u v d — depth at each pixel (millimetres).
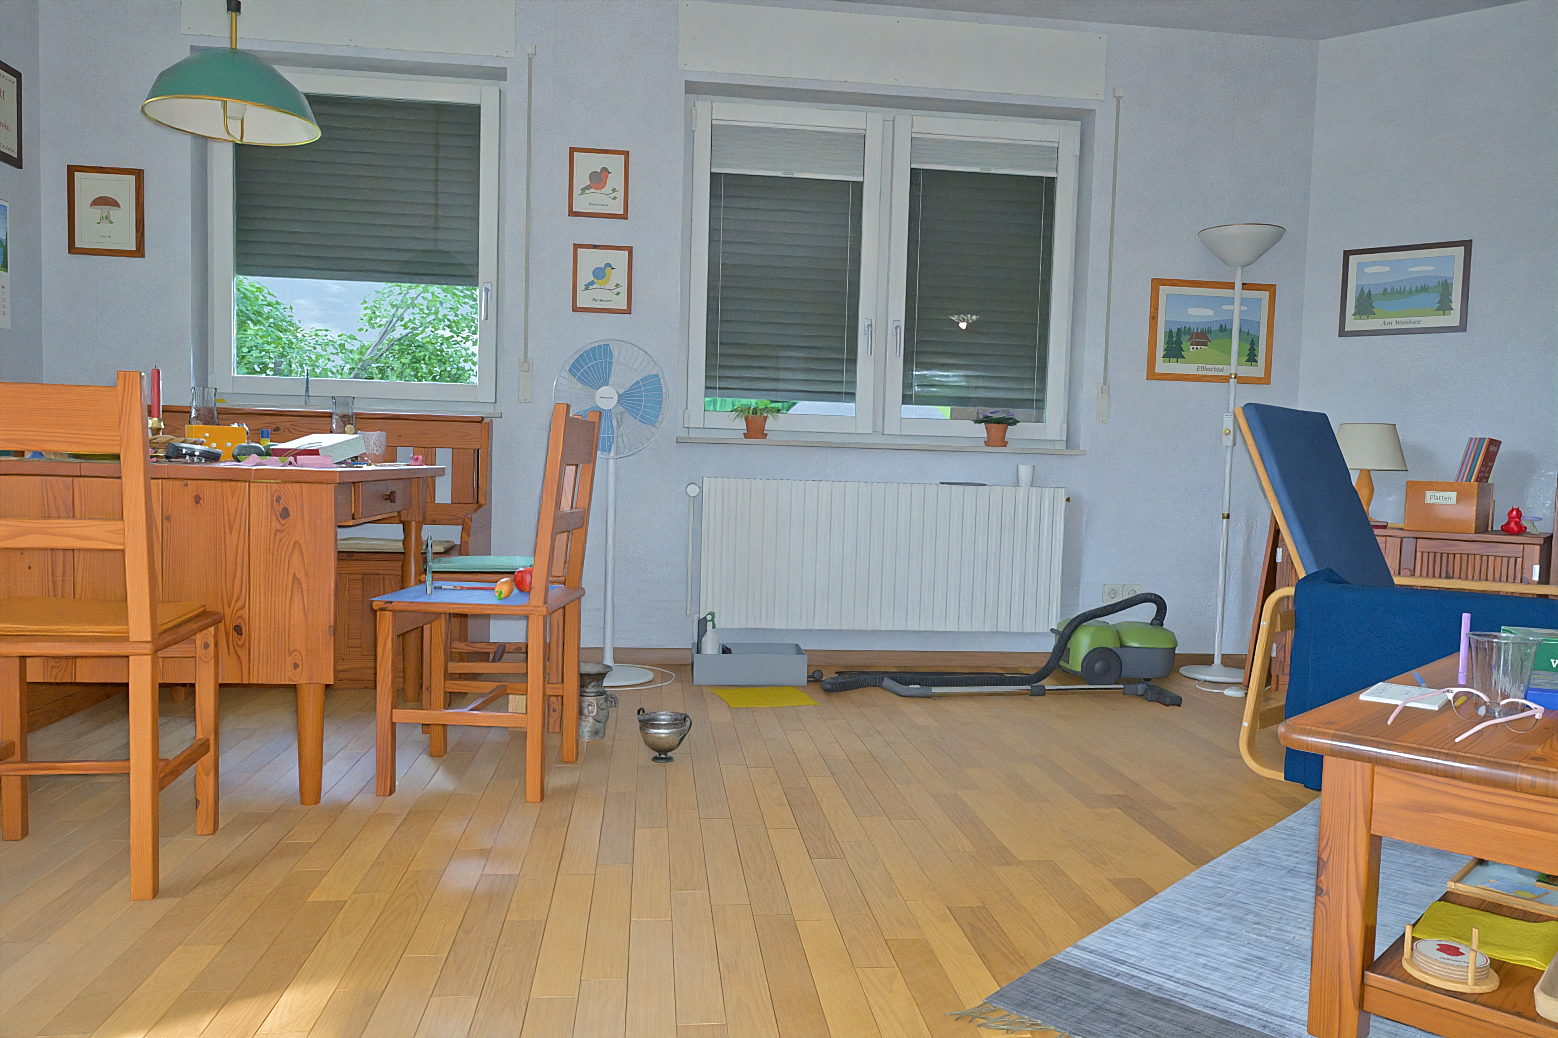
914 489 4321
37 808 2422
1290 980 1762
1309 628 2854
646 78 4227
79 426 1851
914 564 4340
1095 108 4439
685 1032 1557
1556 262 4070
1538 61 4084
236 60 2782
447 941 1824
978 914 2001
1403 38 4346
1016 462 4496
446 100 4239
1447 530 3806
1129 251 4494
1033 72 4392
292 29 4061
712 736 3238
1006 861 2276
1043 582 4405
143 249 4047
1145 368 4534
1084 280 4517
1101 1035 1572
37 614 2018
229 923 1867
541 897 2018
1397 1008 1524
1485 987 1480
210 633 2259
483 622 4093
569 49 4187
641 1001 1642
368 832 2334
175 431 4022
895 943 1868
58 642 1890
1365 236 4448
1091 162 4472
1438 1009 1490
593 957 1781
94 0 3984
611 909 1973
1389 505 4426
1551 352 4088
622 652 4344
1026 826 2504
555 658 3207
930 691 3857
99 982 1649
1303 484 3078
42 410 1837
